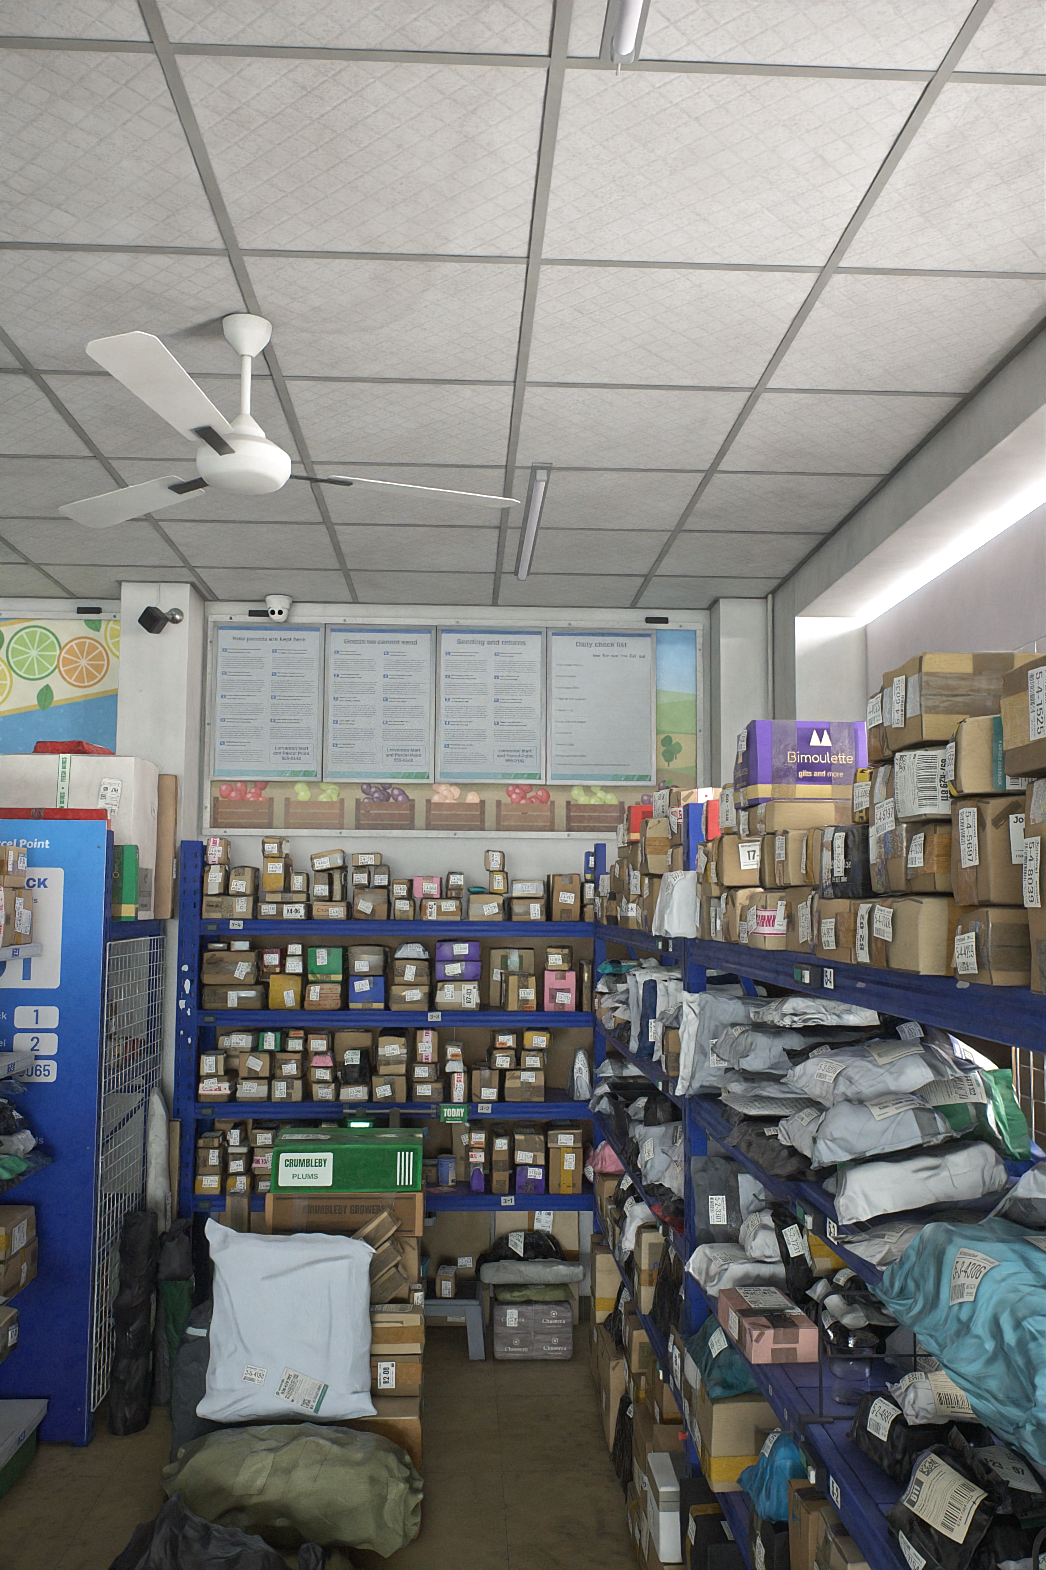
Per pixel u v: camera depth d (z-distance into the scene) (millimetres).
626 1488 3699
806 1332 2155
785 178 2268
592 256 2545
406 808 5449
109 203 2366
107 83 2017
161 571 5016
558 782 5457
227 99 2055
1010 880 1196
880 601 4687
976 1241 1200
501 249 2524
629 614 5575
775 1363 2148
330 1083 4927
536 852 5470
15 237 2492
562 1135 4931
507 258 2551
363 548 4666
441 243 2502
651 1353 3703
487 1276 4928
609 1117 4609
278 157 2215
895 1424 1735
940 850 1361
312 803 5433
